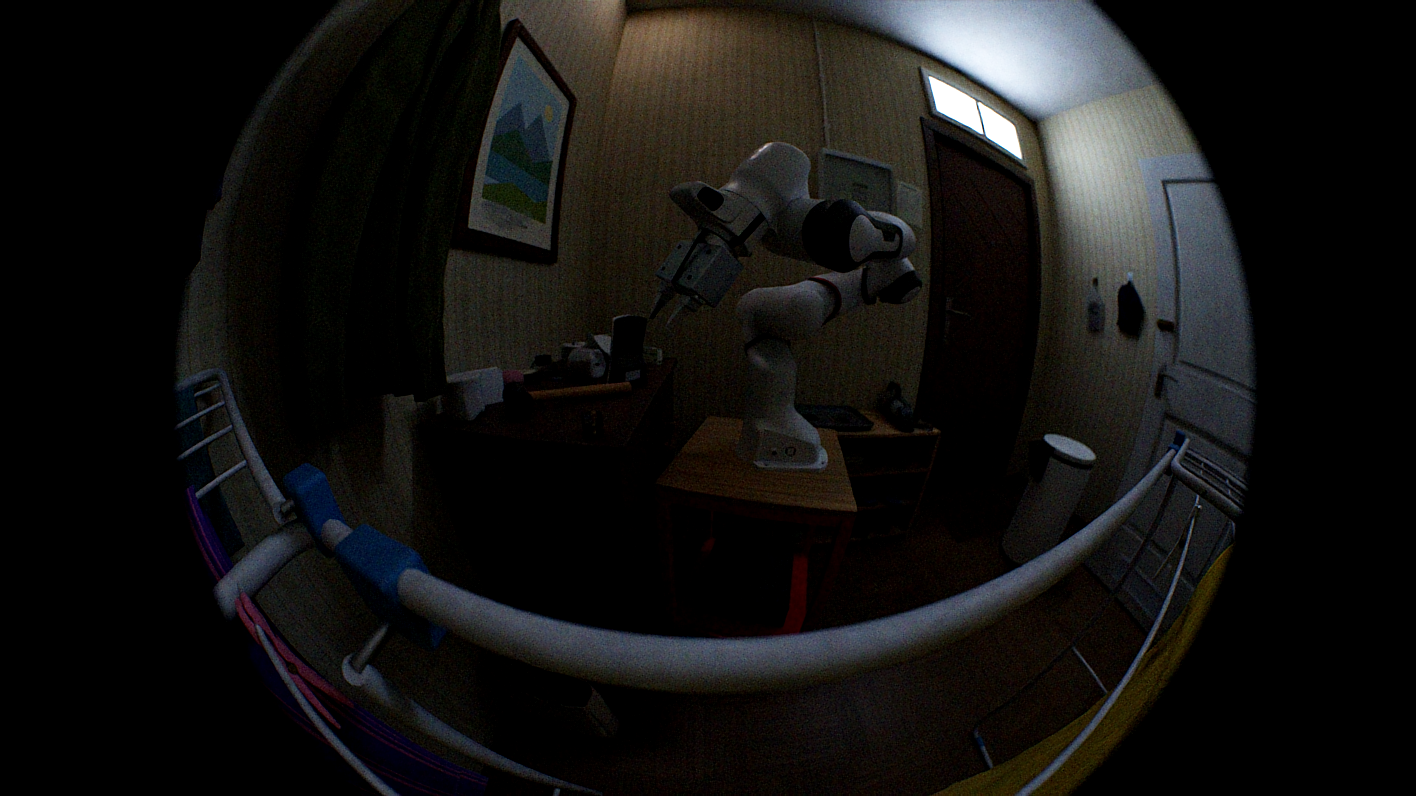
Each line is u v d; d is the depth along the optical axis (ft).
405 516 1.054
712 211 1.066
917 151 3.373
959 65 2.470
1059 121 1.984
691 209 1.139
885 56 2.806
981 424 4.714
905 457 3.767
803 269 3.930
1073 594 1.713
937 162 3.391
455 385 1.268
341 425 0.540
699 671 0.174
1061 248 3.421
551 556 1.497
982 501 4.532
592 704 1.205
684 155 3.483
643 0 2.297
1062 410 3.852
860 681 1.915
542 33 1.245
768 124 3.353
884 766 0.935
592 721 1.186
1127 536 1.305
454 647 1.085
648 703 1.788
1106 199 1.764
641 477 1.814
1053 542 2.344
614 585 1.552
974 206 3.649
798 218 1.192
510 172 1.725
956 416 4.646
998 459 4.997
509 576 1.567
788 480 2.033
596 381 2.320
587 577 1.537
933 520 4.300
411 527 1.082
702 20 2.692
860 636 0.193
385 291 0.635
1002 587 0.196
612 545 1.463
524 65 1.277
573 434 1.351
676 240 3.809
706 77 3.101
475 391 1.381
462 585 1.392
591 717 1.178
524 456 1.324
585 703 1.222
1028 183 3.268
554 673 1.417
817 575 3.477
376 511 0.851
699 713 1.730
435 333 0.978
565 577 1.544
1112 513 0.208
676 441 4.533
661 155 3.473
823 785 0.909
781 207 1.201
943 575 3.078
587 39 1.954
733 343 4.180
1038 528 2.545
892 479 4.480
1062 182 2.764
